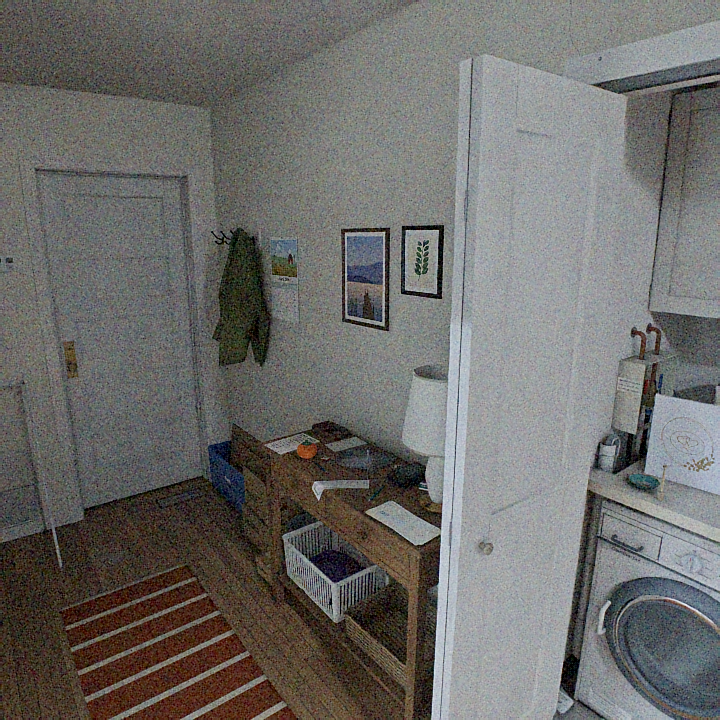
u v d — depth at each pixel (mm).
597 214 1188
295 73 2274
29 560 2642
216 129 3017
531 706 1531
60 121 2597
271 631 2182
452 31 1560
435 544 1465
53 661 1996
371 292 2064
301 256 2461
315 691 1884
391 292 1978
